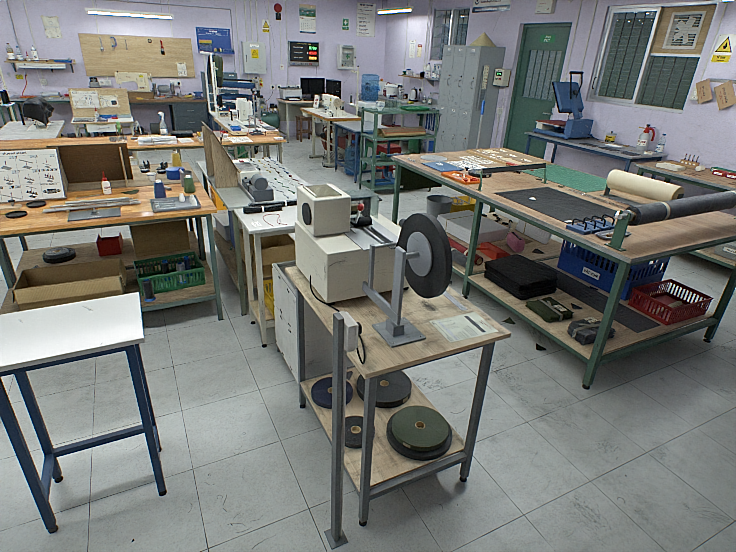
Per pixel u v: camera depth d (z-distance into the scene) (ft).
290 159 24.893
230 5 26.201
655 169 14.388
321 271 5.817
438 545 5.842
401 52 29.528
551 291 10.738
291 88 28.574
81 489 6.336
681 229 8.743
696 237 8.379
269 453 7.032
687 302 10.495
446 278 4.766
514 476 6.848
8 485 6.342
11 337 5.020
